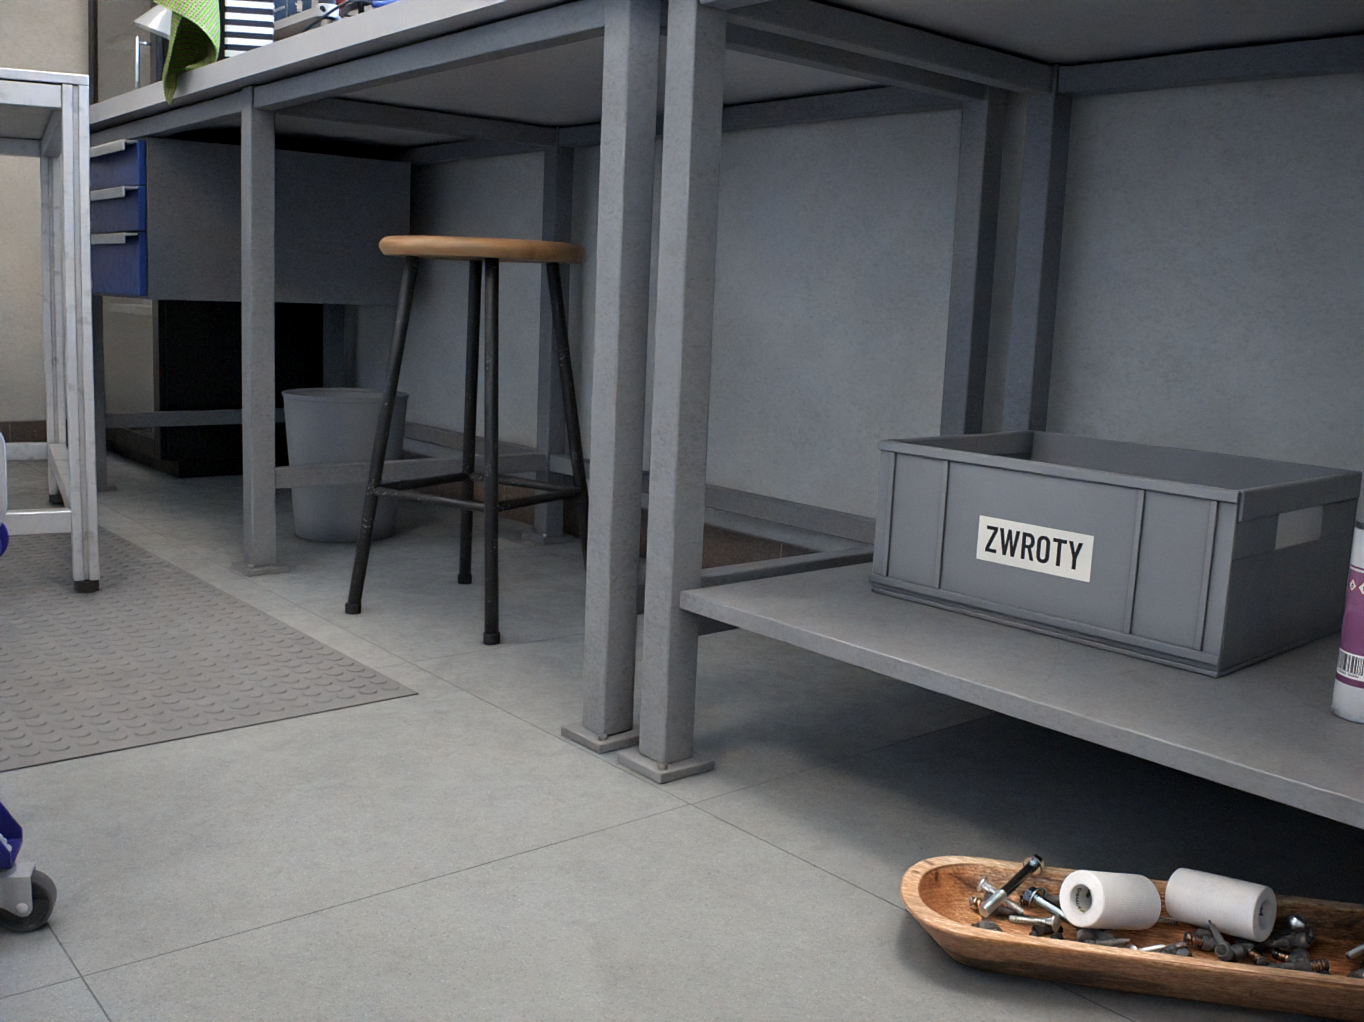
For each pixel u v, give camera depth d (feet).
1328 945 3.310
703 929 3.475
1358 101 4.797
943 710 5.480
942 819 4.299
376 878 3.686
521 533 9.098
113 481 10.609
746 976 3.237
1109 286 5.693
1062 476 3.978
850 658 3.898
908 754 4.920
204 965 3.156
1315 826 4.332
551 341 8.601
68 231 6.458
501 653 6.064
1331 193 4.907
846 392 6.966
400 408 8.565
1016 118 6.000
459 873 3.746
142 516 9.108
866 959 3.345
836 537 7.102
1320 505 3.993
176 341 10.688
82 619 6.255
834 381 7.029
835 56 5.129
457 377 10.136
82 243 6.499
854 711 5.420
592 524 4.810
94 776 4.324
